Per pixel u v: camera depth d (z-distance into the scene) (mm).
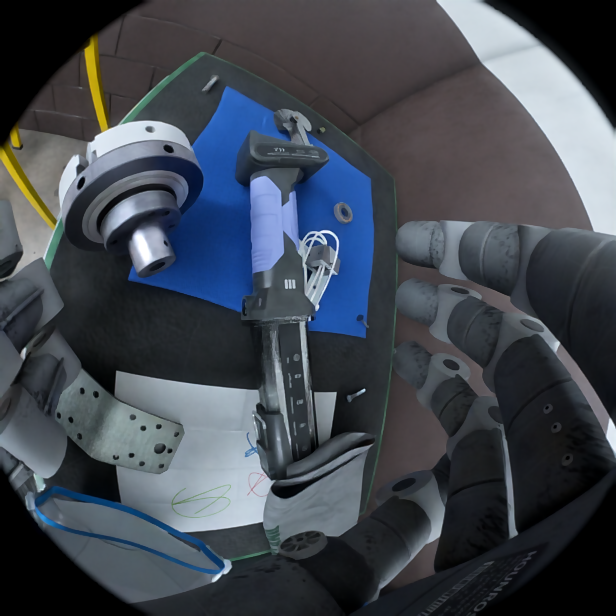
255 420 200
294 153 193
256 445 195
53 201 561
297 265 200
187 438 163
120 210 88
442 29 243
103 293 134
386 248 375
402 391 393
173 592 59
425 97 471
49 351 55
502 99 273
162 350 162
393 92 531
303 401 196
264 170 187
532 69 172
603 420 108
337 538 53
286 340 190
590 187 151
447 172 401
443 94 416
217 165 199
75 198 64
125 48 252
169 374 163
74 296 117
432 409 104
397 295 130
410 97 522
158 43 293
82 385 104
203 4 199
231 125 208
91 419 100
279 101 258
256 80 234
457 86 376
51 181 530
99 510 86
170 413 158
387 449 377
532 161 242
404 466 338
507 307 278
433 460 303
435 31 259
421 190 452
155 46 301
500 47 207
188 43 334
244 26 315
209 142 191
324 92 580
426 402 111
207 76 185
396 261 400
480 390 283
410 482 79
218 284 195
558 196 208
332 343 278
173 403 162
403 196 492
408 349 127
